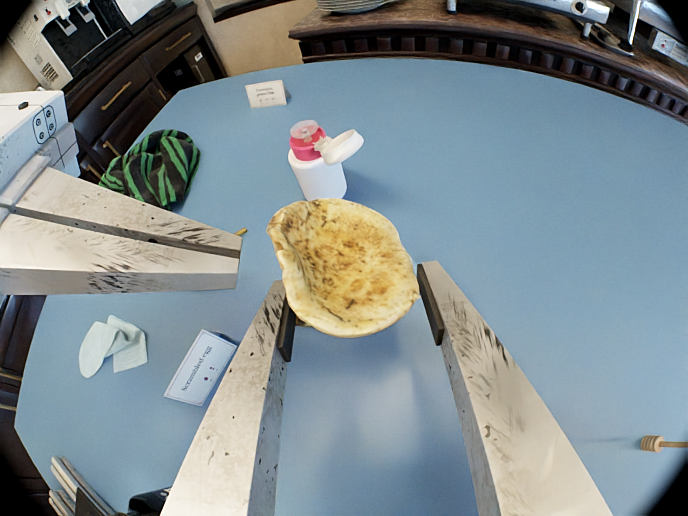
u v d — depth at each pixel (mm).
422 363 261
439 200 348
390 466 217
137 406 280
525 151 365
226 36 1169
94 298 384
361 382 263
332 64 590
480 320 77
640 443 150
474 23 468
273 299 100
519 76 470
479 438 50
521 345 247
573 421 194
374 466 220
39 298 597
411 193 361
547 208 313
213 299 338
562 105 408
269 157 448
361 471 219
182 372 248
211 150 500
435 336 84
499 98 436
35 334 380
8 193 56
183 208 434
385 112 455
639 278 238
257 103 536
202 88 693
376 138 424
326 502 207
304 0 962
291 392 269
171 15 871
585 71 460
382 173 386
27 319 543
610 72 428
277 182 415
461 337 73
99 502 198
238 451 53
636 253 253
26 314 540
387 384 258
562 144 361
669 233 248
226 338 309
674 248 236
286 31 1128
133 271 73
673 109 376
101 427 268
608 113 384
